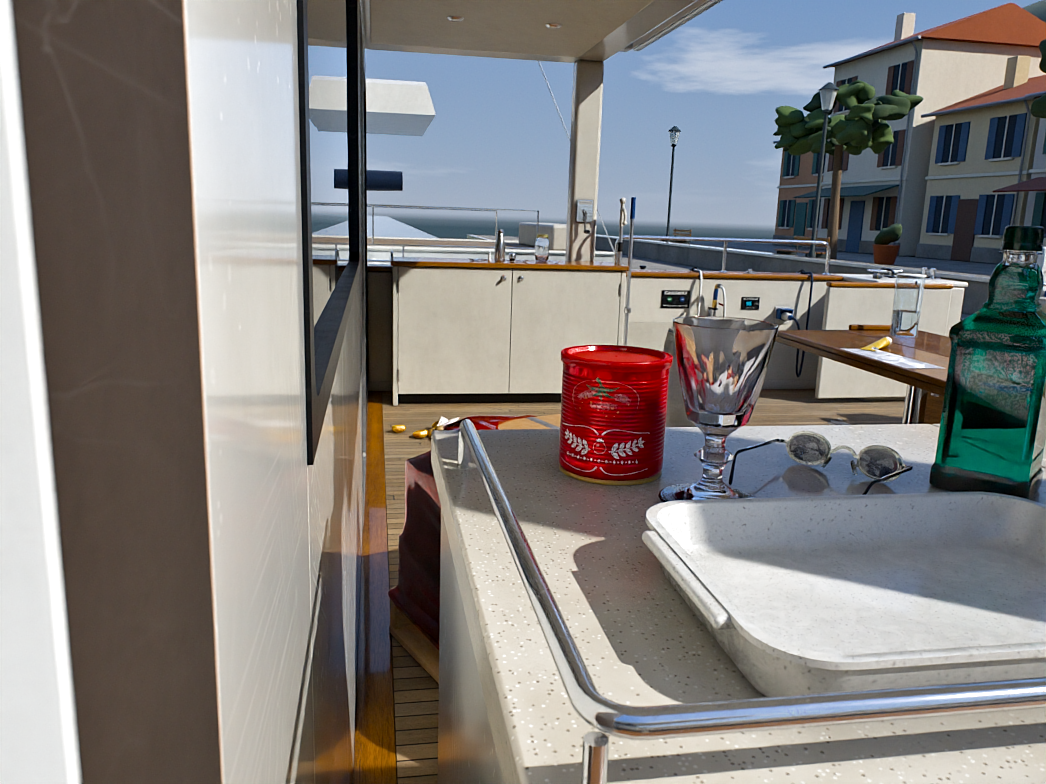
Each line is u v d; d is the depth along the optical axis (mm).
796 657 382
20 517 127
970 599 523
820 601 514
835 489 753
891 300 5320
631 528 641
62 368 133
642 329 5557
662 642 469
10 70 115
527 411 4906
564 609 505
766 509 592
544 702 408
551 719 394
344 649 1283
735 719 318
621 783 351
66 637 134
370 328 5247
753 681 417
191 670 224
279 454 432
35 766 135
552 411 4926
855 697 330
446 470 771
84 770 142
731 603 432
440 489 786
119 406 162
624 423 730
